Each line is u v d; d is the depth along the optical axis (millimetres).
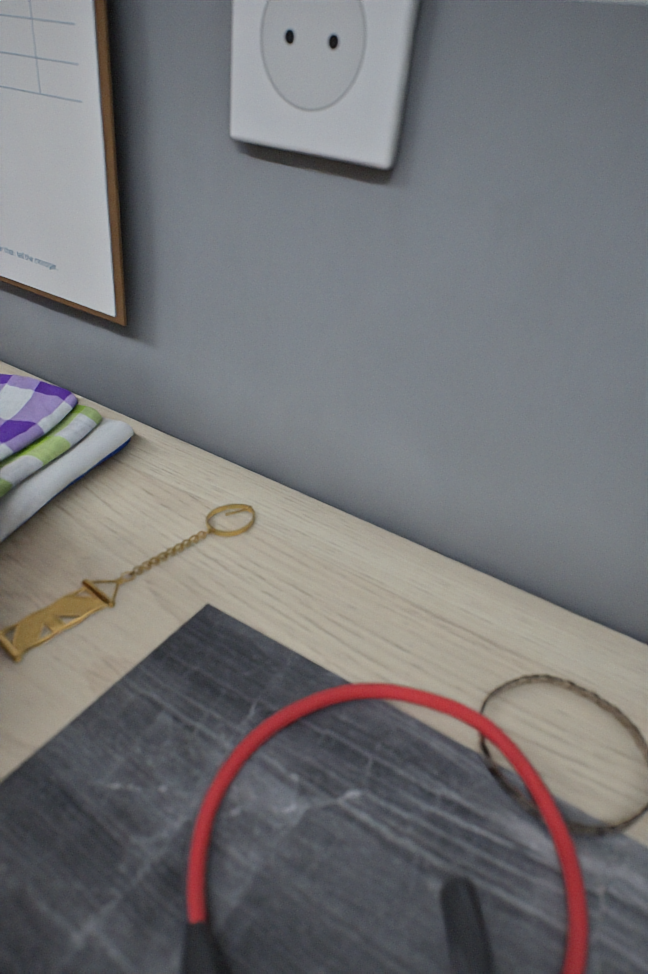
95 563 315
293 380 356
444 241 280
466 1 238
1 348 488
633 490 284
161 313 386
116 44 323
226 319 362
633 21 216
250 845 209
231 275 347
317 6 257
